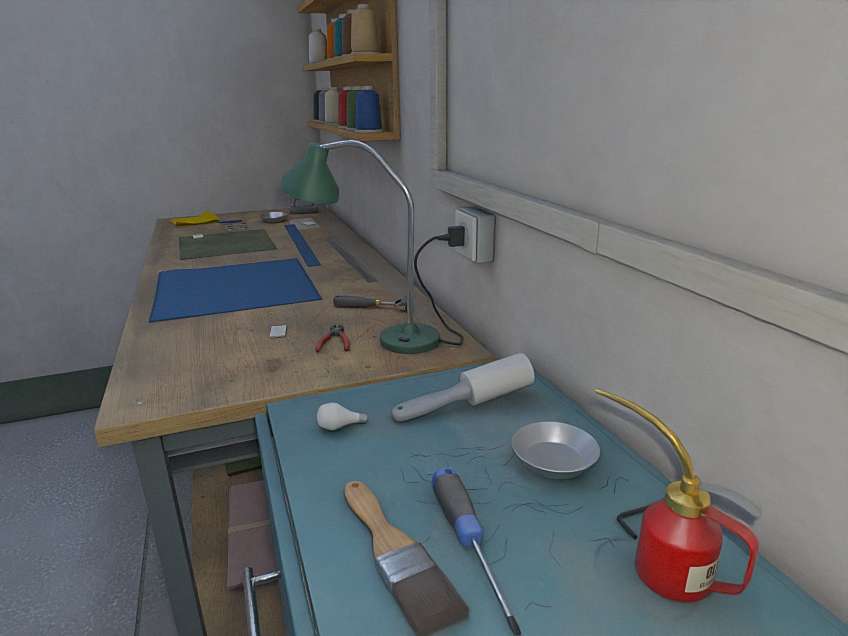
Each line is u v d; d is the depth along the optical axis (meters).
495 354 1.156
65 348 2.498
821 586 0.545
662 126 0.651
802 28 0.487
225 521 1.639
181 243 1.974
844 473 0.508
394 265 1.742
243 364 1.096
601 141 0.755
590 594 0.540
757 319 0.570
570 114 0.809
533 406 0.859
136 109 2.284
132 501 2.026
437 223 1.355
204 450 1.112
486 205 1.043
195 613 1.124
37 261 2.346
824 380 0.514
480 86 1.052
